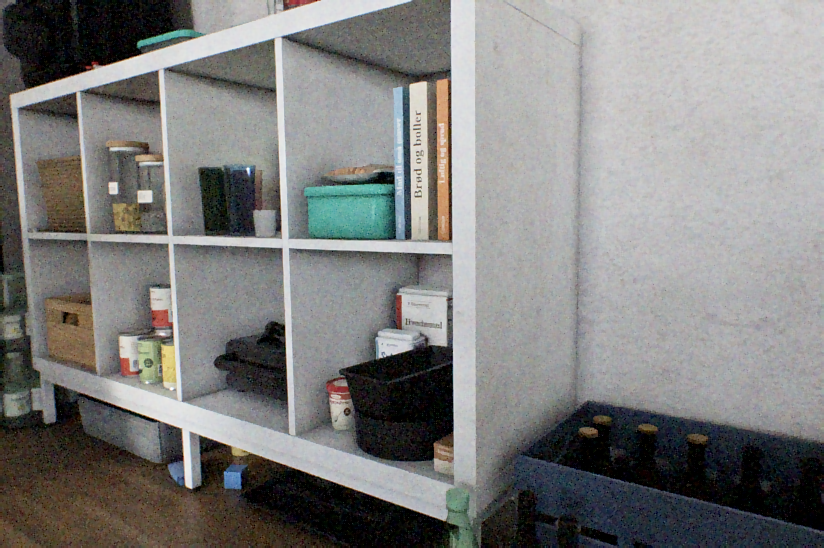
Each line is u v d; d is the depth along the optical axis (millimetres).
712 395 1011
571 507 824
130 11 1518
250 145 1382
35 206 1658
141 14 1541
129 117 1504
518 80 886
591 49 1076
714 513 715
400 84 1259
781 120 916
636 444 1056
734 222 967
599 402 1129
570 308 1105
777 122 919
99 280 1464
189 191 1260
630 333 1082
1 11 2685
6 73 2713
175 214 1236
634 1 1025
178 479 1331
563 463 1016
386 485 943
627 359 1090
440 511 899
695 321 1015
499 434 895
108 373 1494
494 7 816
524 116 908
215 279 1323
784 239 928
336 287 1131
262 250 1427
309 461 1045
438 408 1122
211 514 1203
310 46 1046
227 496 1279
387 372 1071
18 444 1585
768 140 928
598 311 1114
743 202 957
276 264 1464
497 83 834
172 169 1226
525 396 963
